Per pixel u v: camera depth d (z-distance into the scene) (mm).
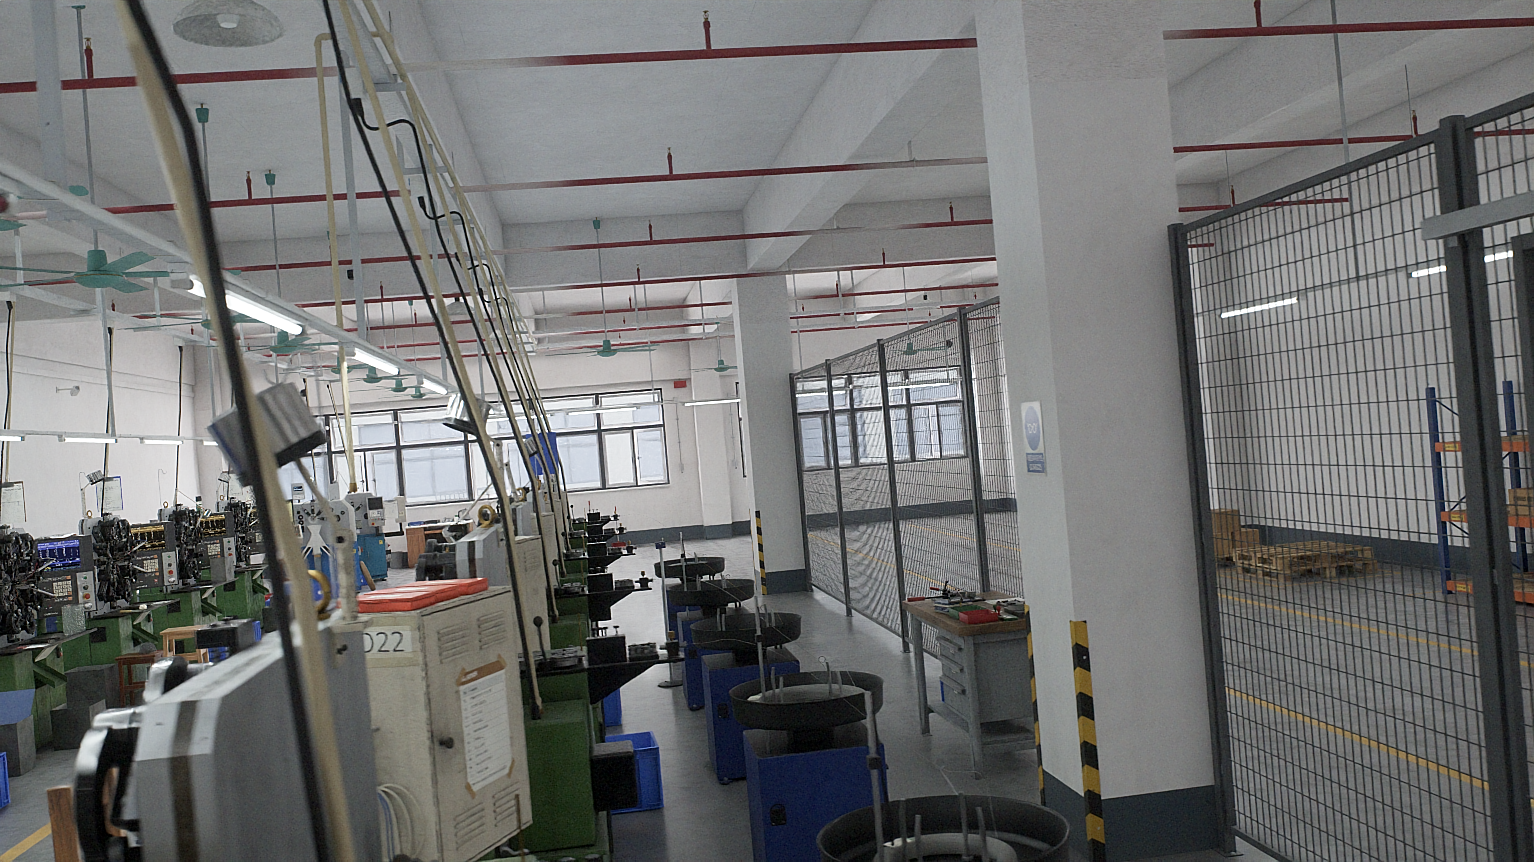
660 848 5997
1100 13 5344
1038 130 5300
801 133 11169
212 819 1239
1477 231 3525
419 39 7442
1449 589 11153
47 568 10076
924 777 6828
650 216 15236
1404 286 12784
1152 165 5364
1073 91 5323
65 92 8646
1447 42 7931
